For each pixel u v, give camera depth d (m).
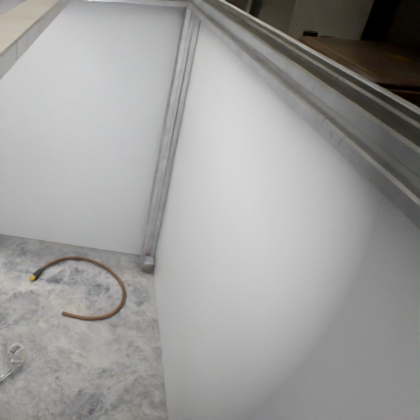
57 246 1.133
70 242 1.138
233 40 0.492
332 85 0.272
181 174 0.850
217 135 0.622
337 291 0.287
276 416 0.351
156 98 0.942
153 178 1.019
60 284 1.007
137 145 0.994
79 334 0.881
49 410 0.736
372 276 0.253
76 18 0.907
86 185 1.061
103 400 0.756
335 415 0.274
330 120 0.268
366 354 0.251
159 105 0.947
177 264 0.793
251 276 0.436
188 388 0.624
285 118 0.398
